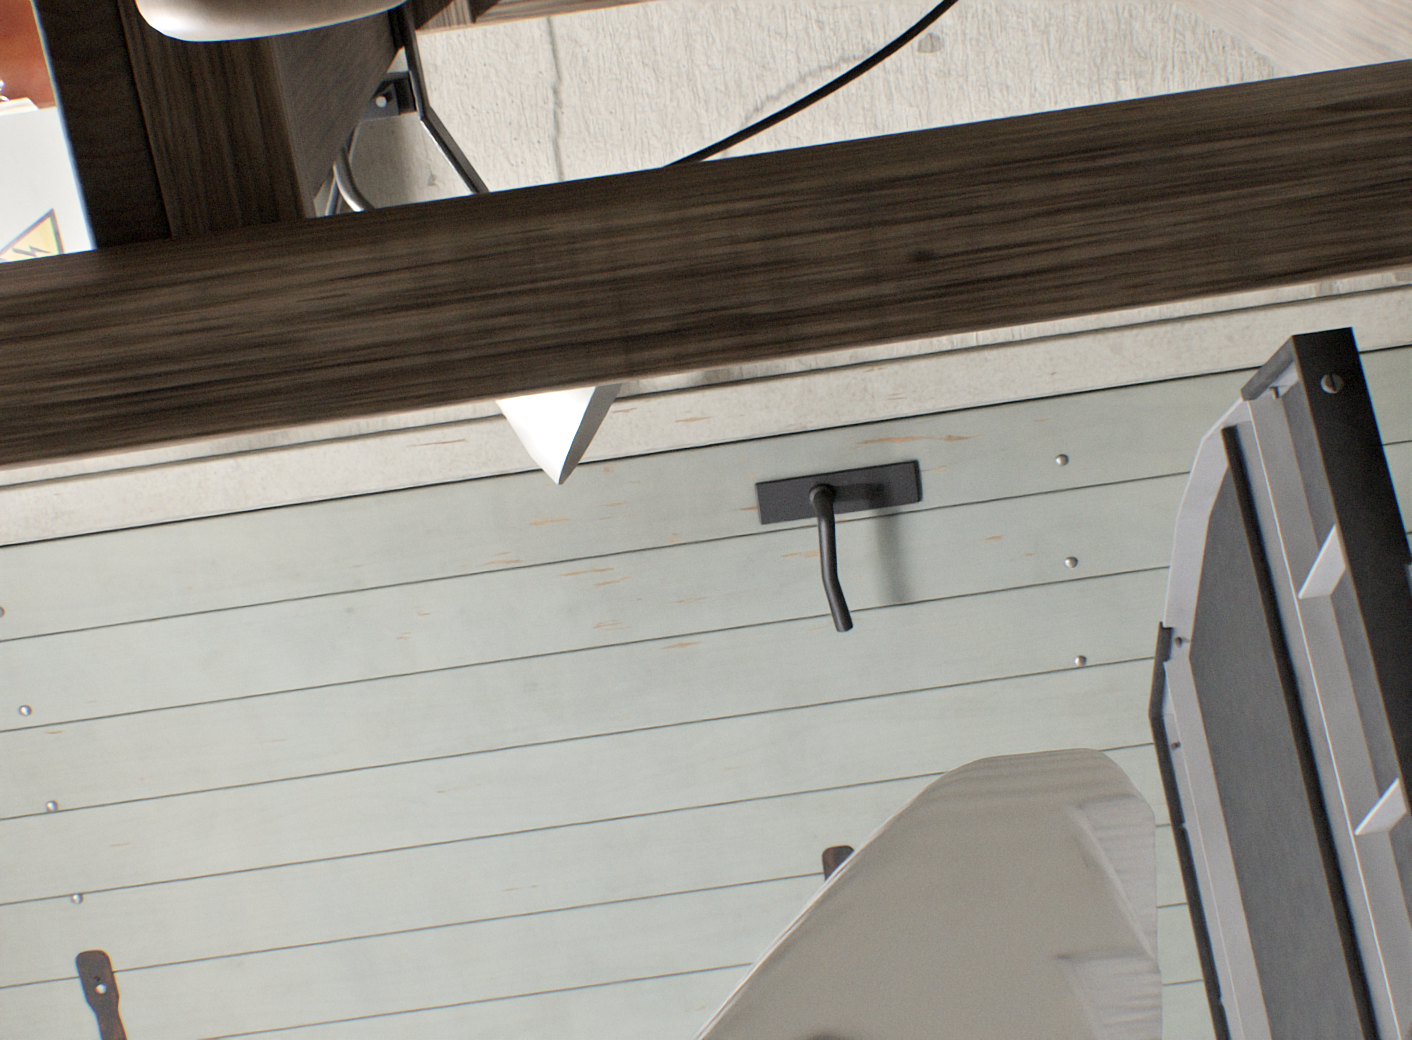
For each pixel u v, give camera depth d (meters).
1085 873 0.064
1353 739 1.446
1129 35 1.985
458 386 0.572
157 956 2.274
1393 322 2.068
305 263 0.560
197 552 2.123
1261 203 0.563
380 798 2.220
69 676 2.163
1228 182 0.561
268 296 0.562
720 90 1.990
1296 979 1.754
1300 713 1.546
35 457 0.575
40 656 2.155
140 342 0.565
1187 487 1.773
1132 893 0.071
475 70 1.975
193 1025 2.304
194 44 0.584
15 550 2.116
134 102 0.590
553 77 1.980
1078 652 2.191
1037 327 2.074
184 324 0.564
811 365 2.079
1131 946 0.060
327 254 0.560
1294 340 1.369
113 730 2.185
